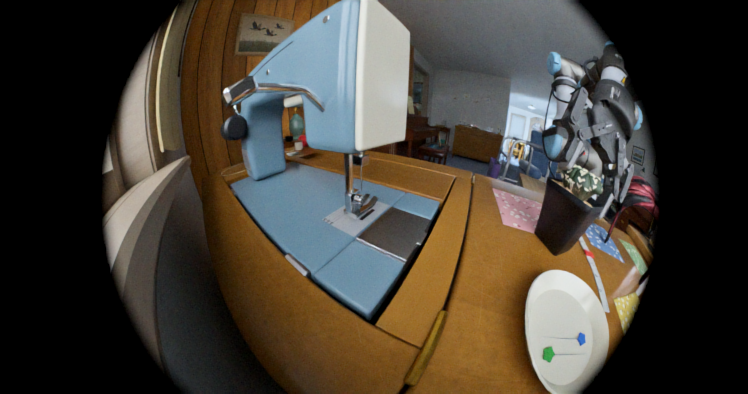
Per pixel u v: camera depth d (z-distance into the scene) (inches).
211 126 22.79
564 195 3.72
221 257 3.97
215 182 10.23
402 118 5.34
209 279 9.09
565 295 2.42
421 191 9.36
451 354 2.28
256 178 9.97
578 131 2.88
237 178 11.34
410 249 5.36
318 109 3.79
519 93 129.31
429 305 3.50
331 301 3.53
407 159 15.70
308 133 4.50
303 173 11.71
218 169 27.85
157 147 4.06
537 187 14.46
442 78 137.79
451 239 5.75
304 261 4.62
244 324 2.36
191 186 17.92
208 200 7.39
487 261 4.65
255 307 2.89
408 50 4.25
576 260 3.57
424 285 4.06
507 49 54.04
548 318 2.11
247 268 3.92
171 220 5.80
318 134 4.28
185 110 14.94
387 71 3.75
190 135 18.45
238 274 3.62
